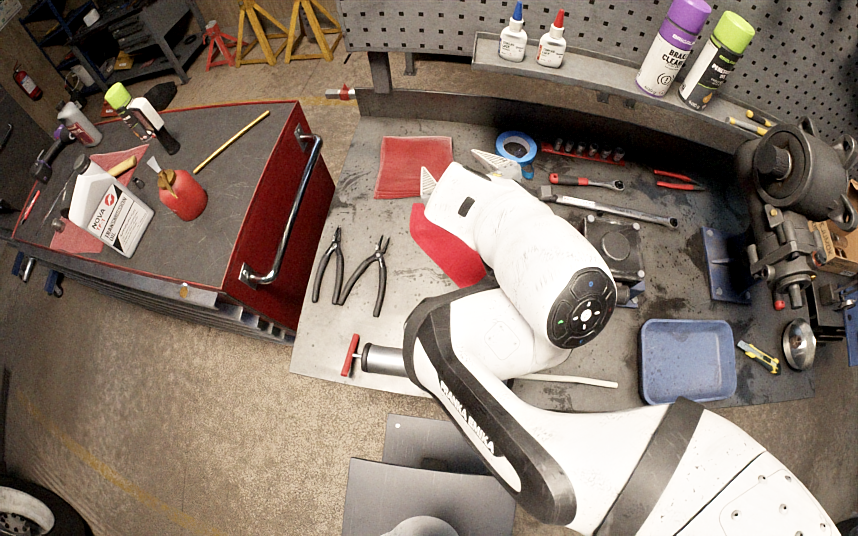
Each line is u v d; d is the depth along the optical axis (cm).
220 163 74.6
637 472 14.3
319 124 204.6
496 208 33.3
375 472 60.9
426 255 73.5
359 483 59.9
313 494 128.4
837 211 36.8
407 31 59.3
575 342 26.8
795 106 49.2
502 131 86.6
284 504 125.6
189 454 130.5
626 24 49.2
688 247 74.8
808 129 42.6
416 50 63.6
